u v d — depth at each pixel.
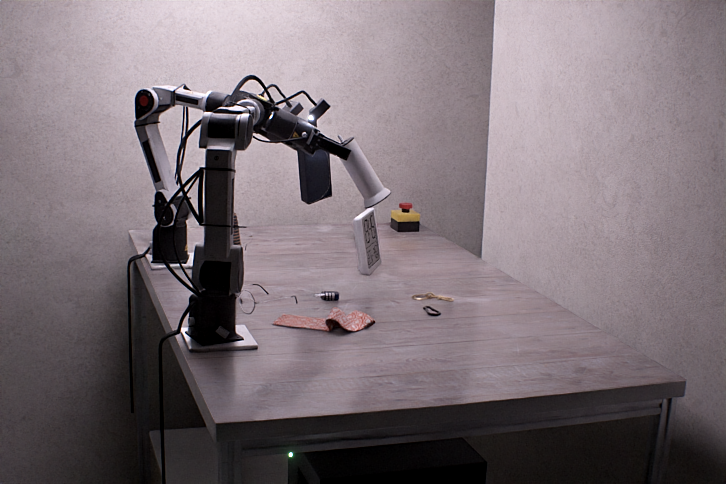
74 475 3.232
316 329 2.179
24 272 3.049
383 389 1.858
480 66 3.338
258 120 2.219
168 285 2.473
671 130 2.099
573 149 2.498
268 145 3.190
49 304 3.093
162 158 2.639
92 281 3.118
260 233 3.063
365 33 3.202
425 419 1.789
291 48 3.144
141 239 2.932
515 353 2.076
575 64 2.469
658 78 2.134
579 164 2.474
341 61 3.199
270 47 3.124
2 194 2.980
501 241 2.906
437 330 2.209
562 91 2.537
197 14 3.037
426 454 2.442
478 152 3.401
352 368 1.960
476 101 3.360
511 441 2.876
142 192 3.106
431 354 2.055
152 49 3.020
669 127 2.105
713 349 1.984
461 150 3.382
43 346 3.114
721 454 1.958
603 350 2.108
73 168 3.027
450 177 3.391
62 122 2.988
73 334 3.135
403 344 2.110
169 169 2.655
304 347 2.069
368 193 2.347
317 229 3.144
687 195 2.055
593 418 1.908
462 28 3.291
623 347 2.130
